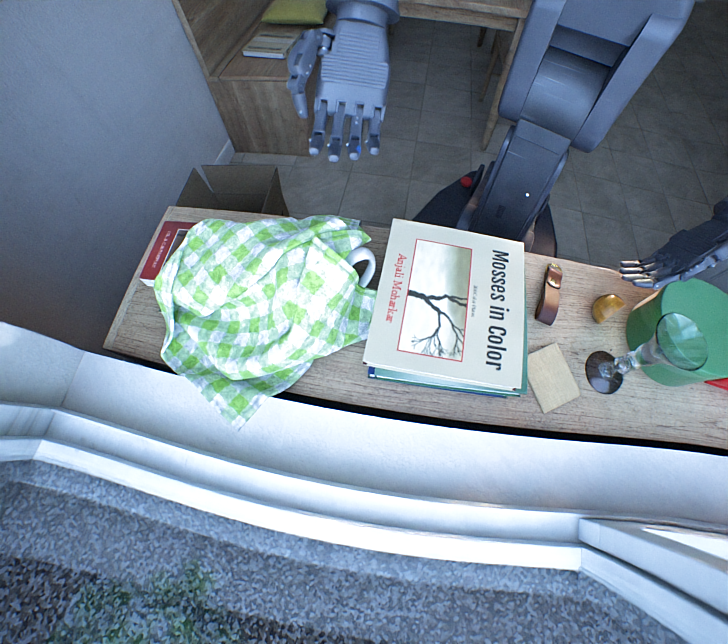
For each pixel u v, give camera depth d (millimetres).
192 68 1225
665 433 445
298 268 408
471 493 392
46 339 387
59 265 847
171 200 1310
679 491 386
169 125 1185
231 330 468
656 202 1652
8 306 731
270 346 415
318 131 338
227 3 1275
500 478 399
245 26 1445
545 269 555
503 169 656
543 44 427
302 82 299
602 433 447
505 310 440
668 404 463
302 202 1570
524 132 577
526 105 525
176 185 1321
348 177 1636
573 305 529
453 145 1750
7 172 688
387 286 451
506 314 438
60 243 839
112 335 495
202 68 1256
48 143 759
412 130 1792
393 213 1549
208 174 1185
